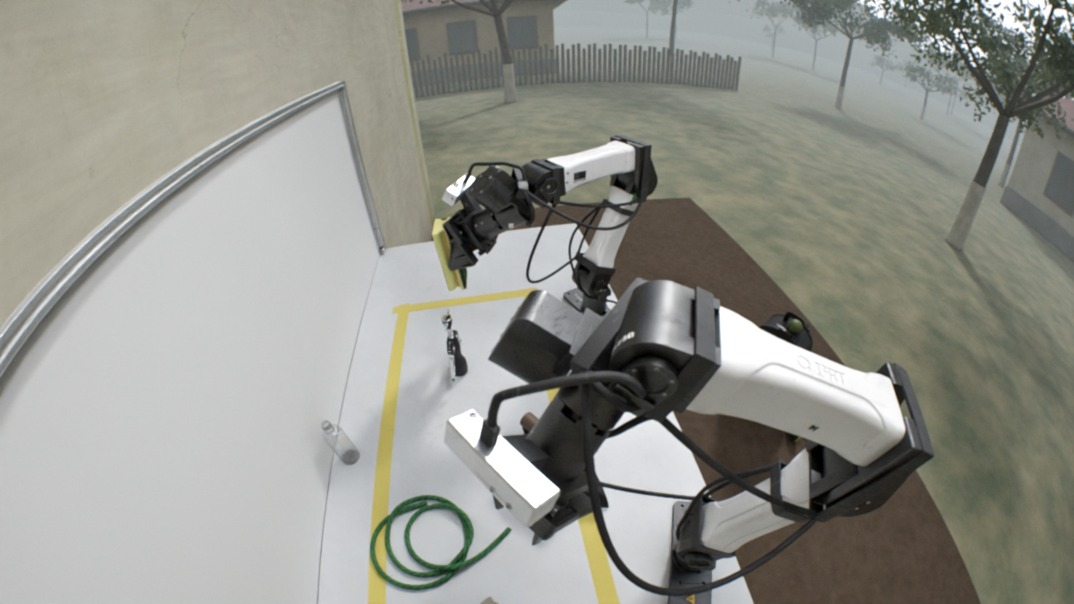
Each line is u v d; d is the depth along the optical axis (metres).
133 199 0.258
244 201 0.496
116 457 0.208
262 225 0.552
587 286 0.890
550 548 0.560
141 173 0.343
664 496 0.457
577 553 0.550
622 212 0.813
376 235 1.263
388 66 1.823
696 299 0.251
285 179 0.637
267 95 0.677
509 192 0.647
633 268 2.564
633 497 0.620
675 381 0.225
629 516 0.593
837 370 0.227
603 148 0.724
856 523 1.106
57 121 0.178
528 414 0.637
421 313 1.035
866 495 0.219
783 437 1.497
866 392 0.215
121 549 0.174
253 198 0.523
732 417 1.619
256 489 0.426
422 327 0.991
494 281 1.130
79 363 0.185
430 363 0.893
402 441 0.730
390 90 1.873
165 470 0.269
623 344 0.235
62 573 0.099
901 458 0.188
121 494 0.200
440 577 0.523
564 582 0.514
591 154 0.704
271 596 0.368
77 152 0.221
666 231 2.943
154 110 0.347
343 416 0.777
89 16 0.168
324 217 0.830
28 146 0.145
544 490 0.224
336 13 1.031
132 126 0.309
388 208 1.760
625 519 0.590
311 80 0.902
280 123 0.607
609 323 0.266
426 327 0.991
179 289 0.343
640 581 0.229
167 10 0.309
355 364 0.898
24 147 0.139
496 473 0.230
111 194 0.290
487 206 0.647
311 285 0.734
